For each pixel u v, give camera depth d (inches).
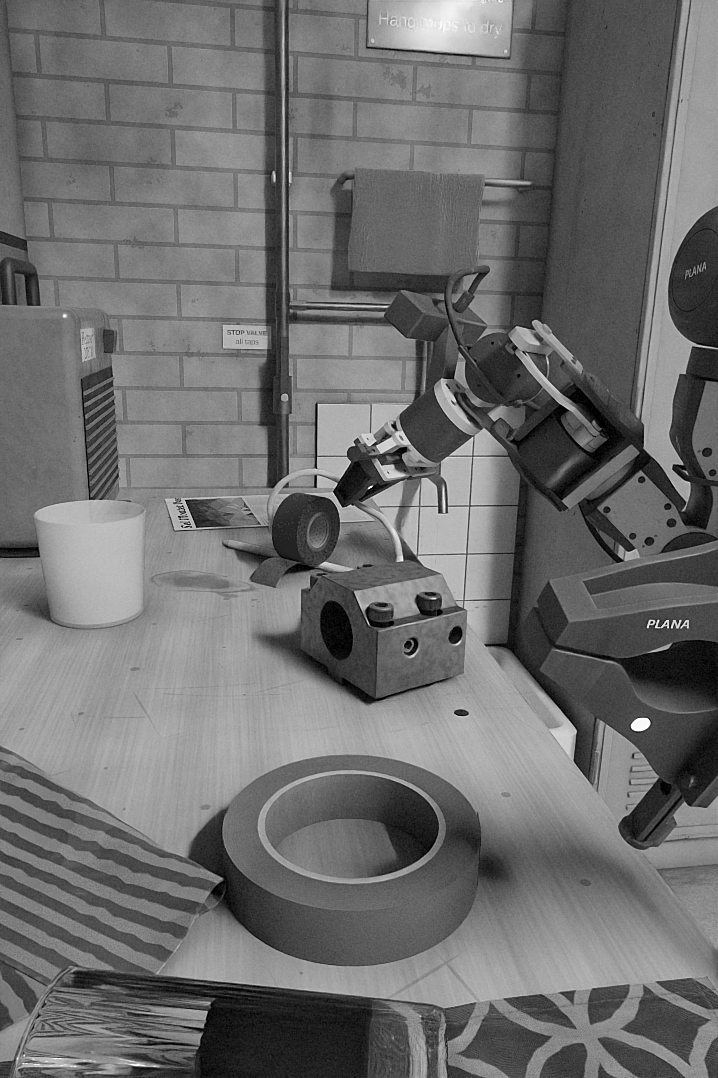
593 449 26.04
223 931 12.78
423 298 26.03
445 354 26.81
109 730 18.80
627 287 57.85
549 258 71.88
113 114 64.38
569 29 66.97
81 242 66.47
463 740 18.77
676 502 25.13
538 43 67.90
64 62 62.92
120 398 70.23
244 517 38.62
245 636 24.49
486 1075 10.41
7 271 30.52
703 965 12.38
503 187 70.55
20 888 13.49
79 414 30.14
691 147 52.85
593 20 62.59
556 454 25.81
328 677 21.85
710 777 9.71
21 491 30.31
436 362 27.02
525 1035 10.98
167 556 32.31
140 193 66.19
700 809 67.51
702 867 69.93
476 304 72.89
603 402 24.67
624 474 25.68
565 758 18.12
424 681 20.95
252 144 66.52
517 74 68.29
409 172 66.04
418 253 67.49
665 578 9.29
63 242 66.26
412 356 73.24
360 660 20.44
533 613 9.29
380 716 19.79
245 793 14.73
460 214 67.32
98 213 66.09
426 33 66.20
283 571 29.20
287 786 14.99
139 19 62.94
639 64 55.73
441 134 68.60
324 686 21.32
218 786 16.68
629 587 9.26
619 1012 11.39
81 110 63.96
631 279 57.26
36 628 24.68
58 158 64.60
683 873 69.09
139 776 16.97
